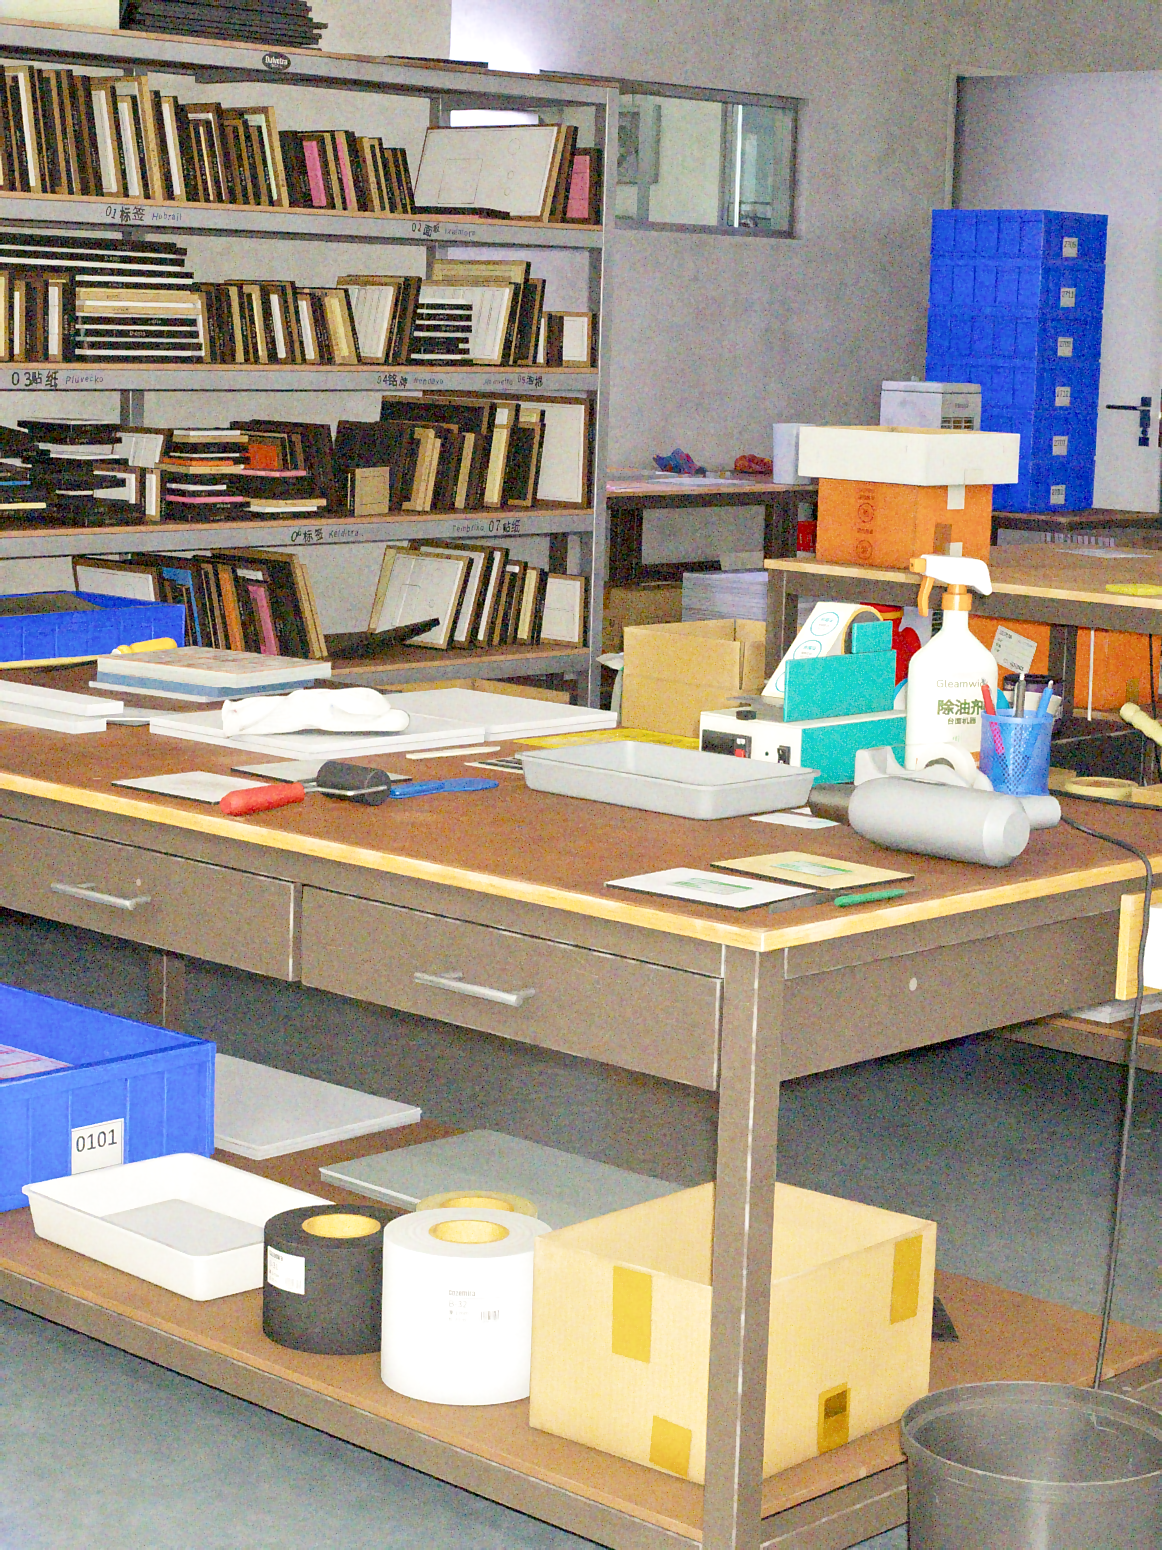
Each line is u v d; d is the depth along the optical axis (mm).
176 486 6516
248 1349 3329
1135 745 5751
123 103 6259
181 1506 3300
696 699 5408
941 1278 3650
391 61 6615
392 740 3704
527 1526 3275
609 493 9159
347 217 6579
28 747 3662
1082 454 10752
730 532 10718
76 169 6188
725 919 2751
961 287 10647
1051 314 10483
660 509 10441
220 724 3763
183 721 3780
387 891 3091
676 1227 3269
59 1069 3828
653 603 9653
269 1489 3355
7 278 6061
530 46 9726
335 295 6785
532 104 7276
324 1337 3317
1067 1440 2909
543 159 7115
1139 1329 3484
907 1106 5074
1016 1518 2684
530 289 7206
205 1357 3363
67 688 4219
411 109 7745
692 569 10221
